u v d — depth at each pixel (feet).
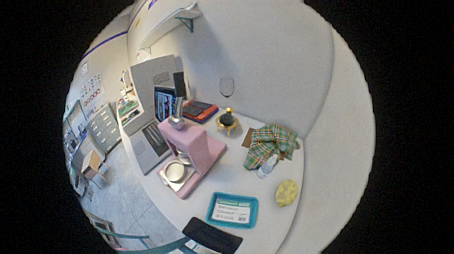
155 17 0.906
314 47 0.431
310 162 0.877
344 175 0.205
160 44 1.702
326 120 0.711
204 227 0.588
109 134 3.639
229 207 0.745
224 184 0.948
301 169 0.959
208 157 0.936
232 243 0.457
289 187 0.646
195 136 0.671
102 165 2.992
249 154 1.081
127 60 3.457
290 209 0.628
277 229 0.500
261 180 0.949
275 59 0.947
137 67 1.047
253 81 1.369
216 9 0.657
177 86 0.581
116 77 3.390
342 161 0.287
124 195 2.287
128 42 2.318
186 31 1.201
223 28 0.946
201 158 0.821
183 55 1.686
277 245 0.344
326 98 0.723
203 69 1.710
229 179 0.989
